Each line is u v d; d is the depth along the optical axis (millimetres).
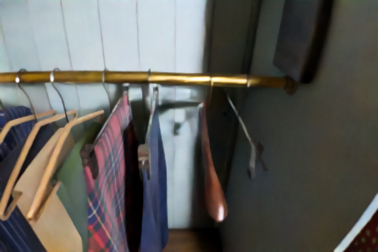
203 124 432
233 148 897
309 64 358
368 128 251
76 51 662
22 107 632
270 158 549
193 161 924
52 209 486
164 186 778
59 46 649
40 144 567
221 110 800
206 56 694
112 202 485
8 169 442
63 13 600
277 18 509
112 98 754
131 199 670
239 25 648
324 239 324
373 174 240
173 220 1132
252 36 667
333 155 318
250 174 391
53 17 602
